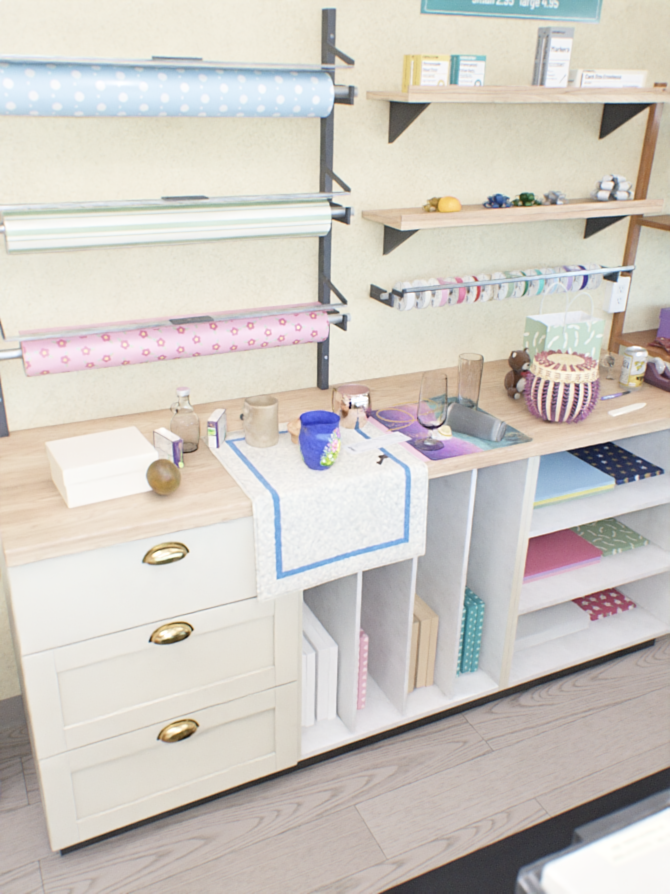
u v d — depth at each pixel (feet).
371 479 6.140
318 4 6.595
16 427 6.824
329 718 7.541
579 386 6.994
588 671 8.789
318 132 6.992
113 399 7.098
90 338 6.259
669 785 7.362
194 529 5.726
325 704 7.467
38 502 5.691
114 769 6.264
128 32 6.077
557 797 7.248
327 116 6.832
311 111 6.340
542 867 2.757
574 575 8.334
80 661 5.732
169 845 6.718
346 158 7.191
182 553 5.685
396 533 6.439
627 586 9.449
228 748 6.701
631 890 2.512
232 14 6.342
